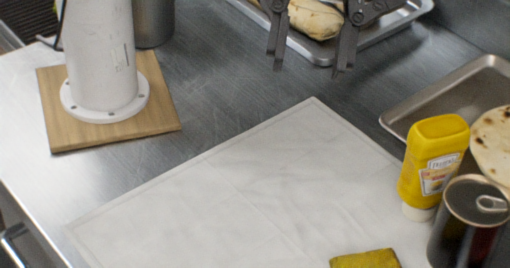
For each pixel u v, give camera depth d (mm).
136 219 915
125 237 893
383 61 1177
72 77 1005
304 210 938
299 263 877
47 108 1042
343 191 964
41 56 1146
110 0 919
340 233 913
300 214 933
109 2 919
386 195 963
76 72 990
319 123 1061
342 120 1066
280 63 570
